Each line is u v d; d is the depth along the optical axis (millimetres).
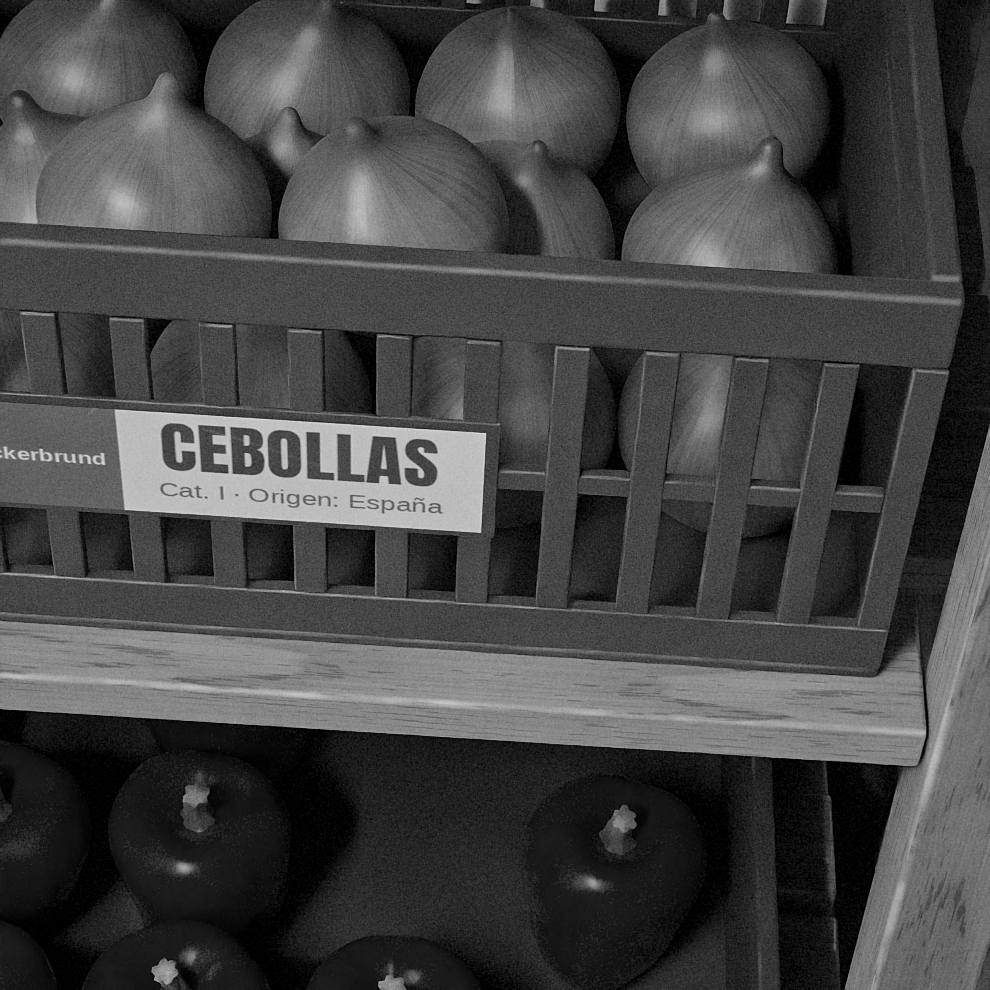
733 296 683
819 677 797
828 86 917
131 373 716
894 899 838
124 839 1127
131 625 797
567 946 1136
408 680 790
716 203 844
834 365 700
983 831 806
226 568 775
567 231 847
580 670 796
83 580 782
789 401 792
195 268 685
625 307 688
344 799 1242
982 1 964
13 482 750
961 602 747
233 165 798
